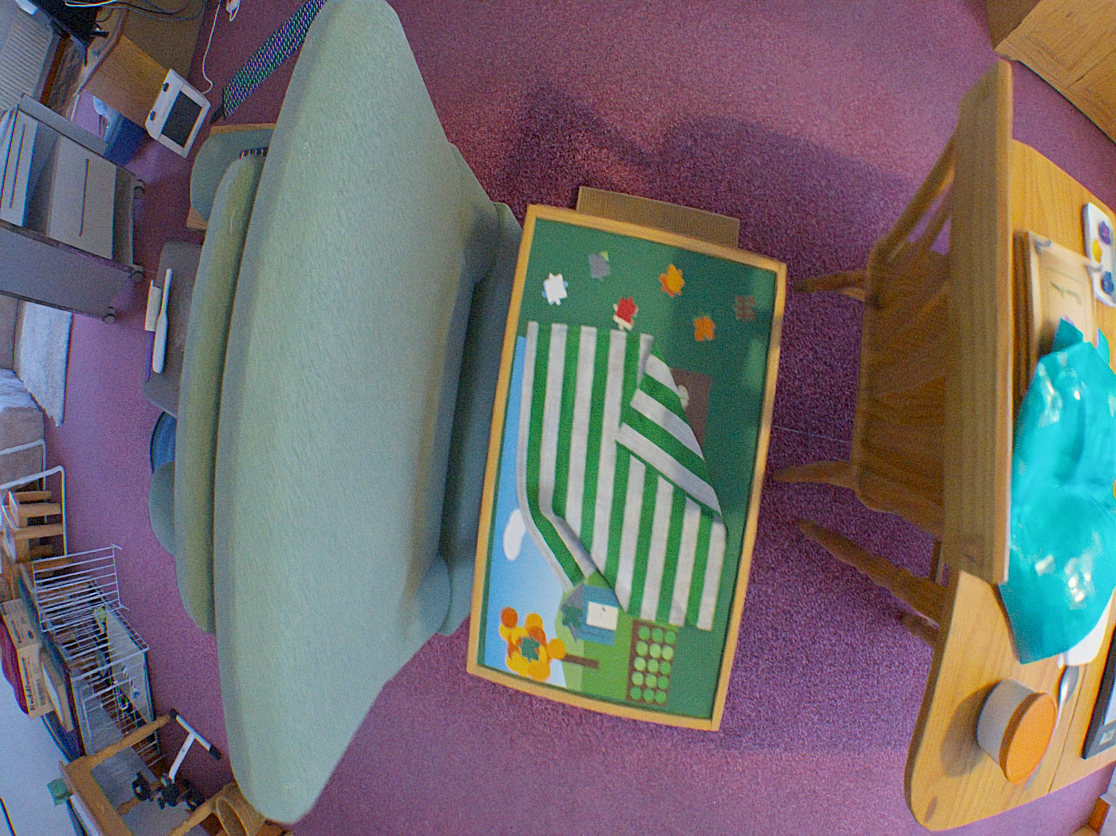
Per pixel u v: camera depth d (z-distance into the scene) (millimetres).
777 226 1259
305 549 345
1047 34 1086
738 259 670
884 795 1150
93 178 915
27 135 497
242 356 294
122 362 1231
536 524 650
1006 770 369
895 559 1202
